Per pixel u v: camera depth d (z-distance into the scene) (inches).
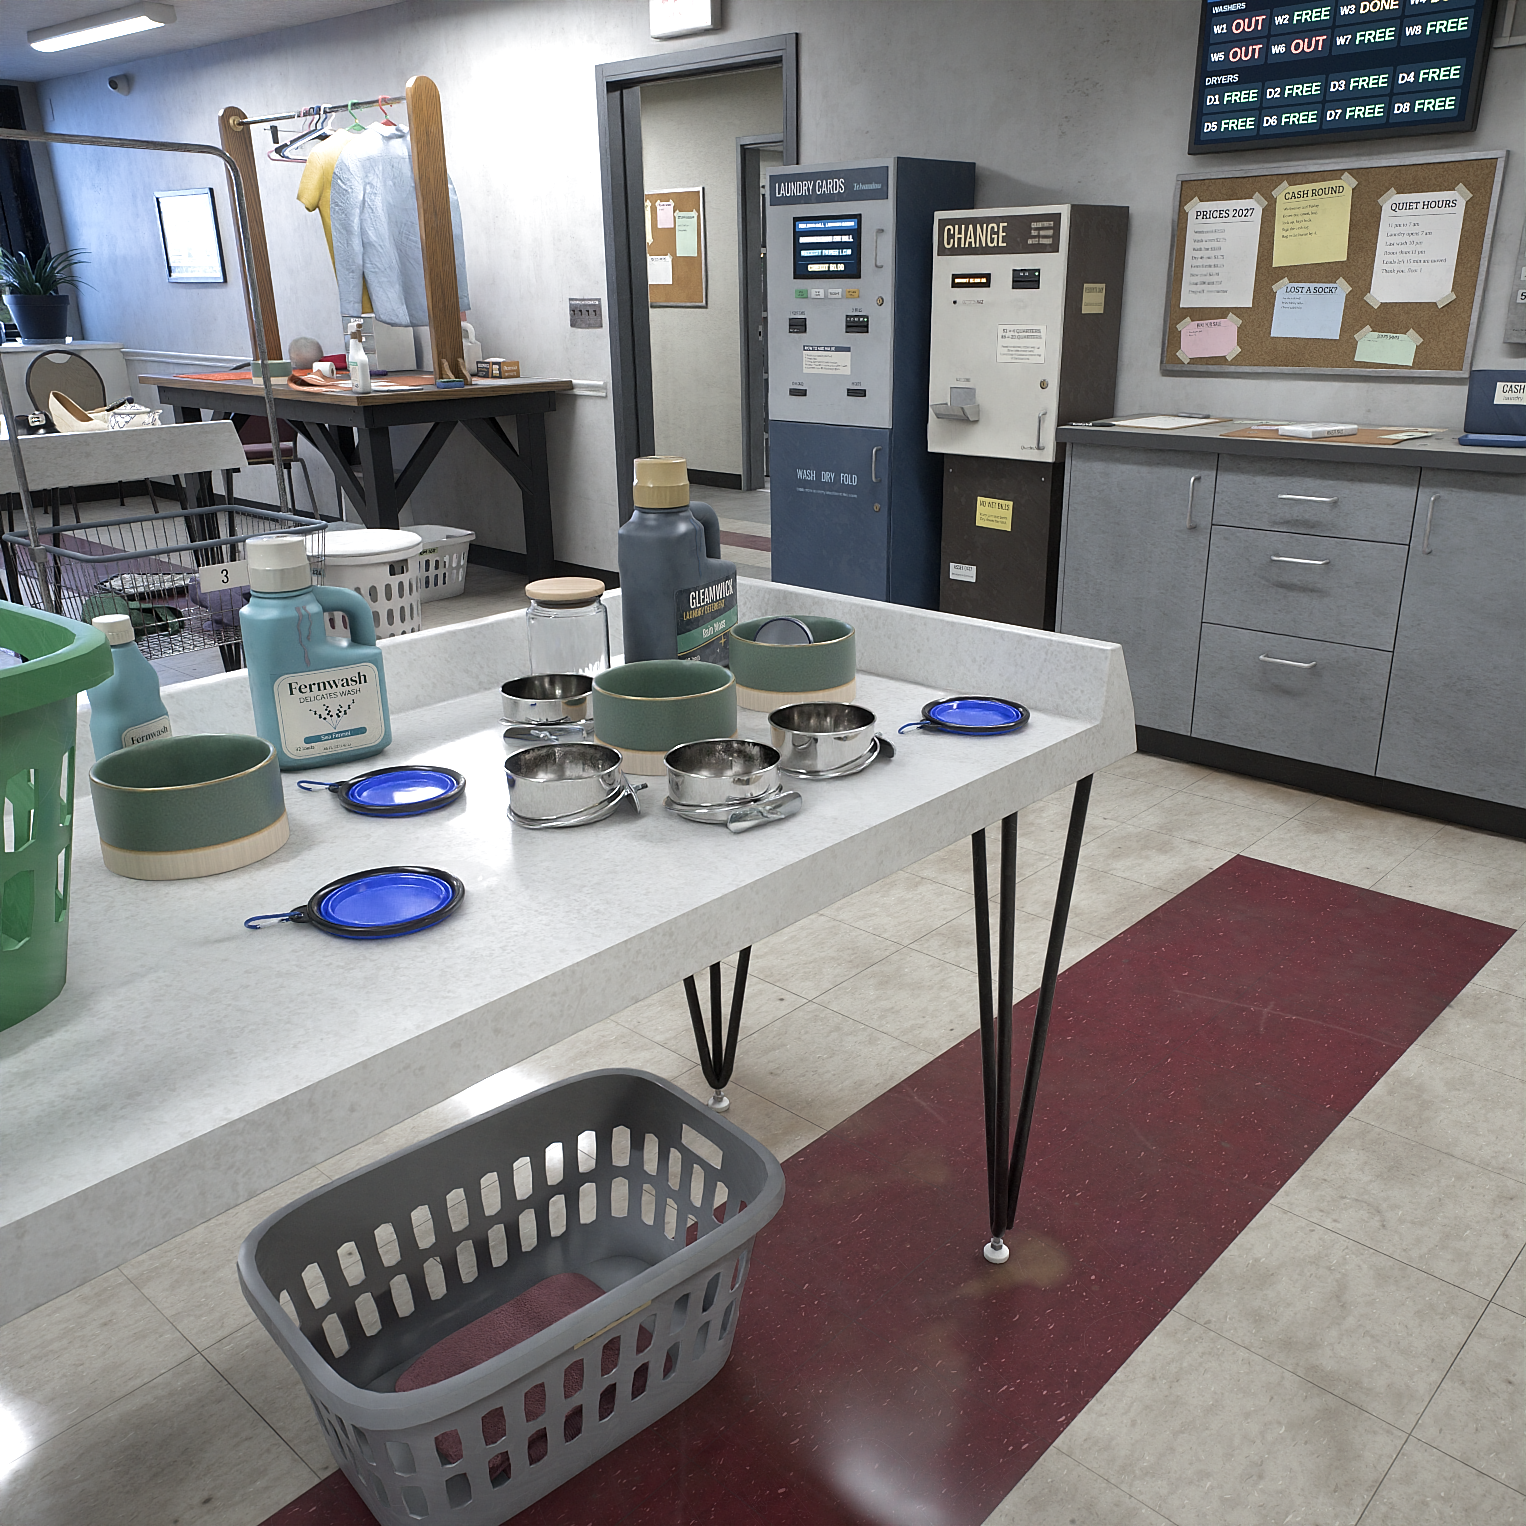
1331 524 134.80
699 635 70.97
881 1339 71.61
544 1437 64.75
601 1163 76.74
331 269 275.07
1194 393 161.08
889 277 164.56
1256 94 146.03
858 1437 65.72
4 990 38.82
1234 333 155.41
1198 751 153.75
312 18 254.50
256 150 282.01
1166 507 145.92
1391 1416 66.84
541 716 62.23
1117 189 161.21
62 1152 33.72
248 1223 81.21
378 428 212.75
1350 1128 88.75
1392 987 105.96
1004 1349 70.89
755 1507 62.15
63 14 252.74
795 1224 80.23
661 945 45.16
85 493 346.47
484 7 225.78
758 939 48.70
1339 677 138.12
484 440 227.49
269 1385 69.44
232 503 170.89
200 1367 70.70
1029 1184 83.51
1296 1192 82.68
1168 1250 77.88
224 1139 34.74
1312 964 109.53
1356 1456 64.64
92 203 336.17
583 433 236.35
